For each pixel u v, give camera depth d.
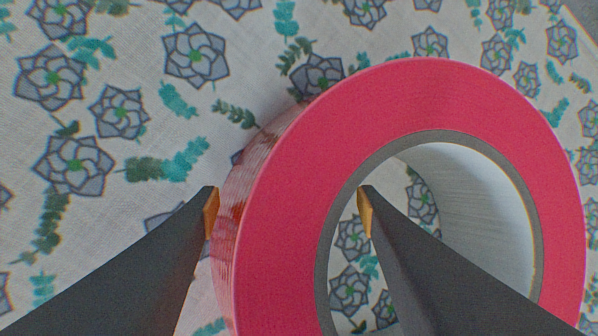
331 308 0.157
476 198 0.148
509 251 0.140
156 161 0.134
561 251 0.135
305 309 0.102
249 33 0.146
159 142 0.135
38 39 0.122
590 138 0.210
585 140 0.209
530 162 0.130
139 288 0.067
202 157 0.140
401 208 0.169
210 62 0.141
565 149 0.204
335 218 0.105
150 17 0.134
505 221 0.140
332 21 0.157
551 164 0.133
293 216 0.101
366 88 0.108
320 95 0.104
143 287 0.068
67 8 0.125
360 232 0.162
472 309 0.063
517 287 0.135
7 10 0.119
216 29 0.141
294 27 0.152
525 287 0.132
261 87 0.147
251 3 0.146
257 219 0.098
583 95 0.208
